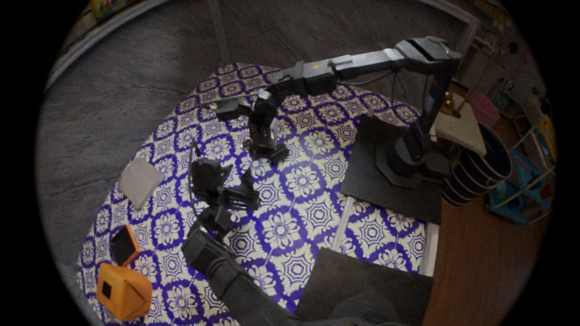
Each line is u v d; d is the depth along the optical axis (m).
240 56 0.995
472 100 1.206
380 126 0.710
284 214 0.549
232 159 0.654
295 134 0.716
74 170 0.376
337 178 0.614
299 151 0.673
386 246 0.488
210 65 0.945
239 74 0.964
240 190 0.360
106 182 0.539
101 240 0.446
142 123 0.664
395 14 0.526
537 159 1.374
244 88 0.885
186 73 0.807
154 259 0.447
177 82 0.777
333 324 0.099
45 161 0.241
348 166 0.608
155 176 0.597
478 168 0.983
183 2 0.566
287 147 0.682
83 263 0.372
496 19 1.322
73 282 0.290
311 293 0.405
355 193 0.556
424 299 0.365
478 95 1.331
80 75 0.307
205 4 0.683
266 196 0.580
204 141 0.701
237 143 0.693
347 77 0.306
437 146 0.661
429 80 0.678
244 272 0.190
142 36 0.484
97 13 0.334
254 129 0.387
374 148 0.649
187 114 0.794
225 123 0.752
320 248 0.470
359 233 0.514
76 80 0.298
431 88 0.355
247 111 0.376
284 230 0.523
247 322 0.130
